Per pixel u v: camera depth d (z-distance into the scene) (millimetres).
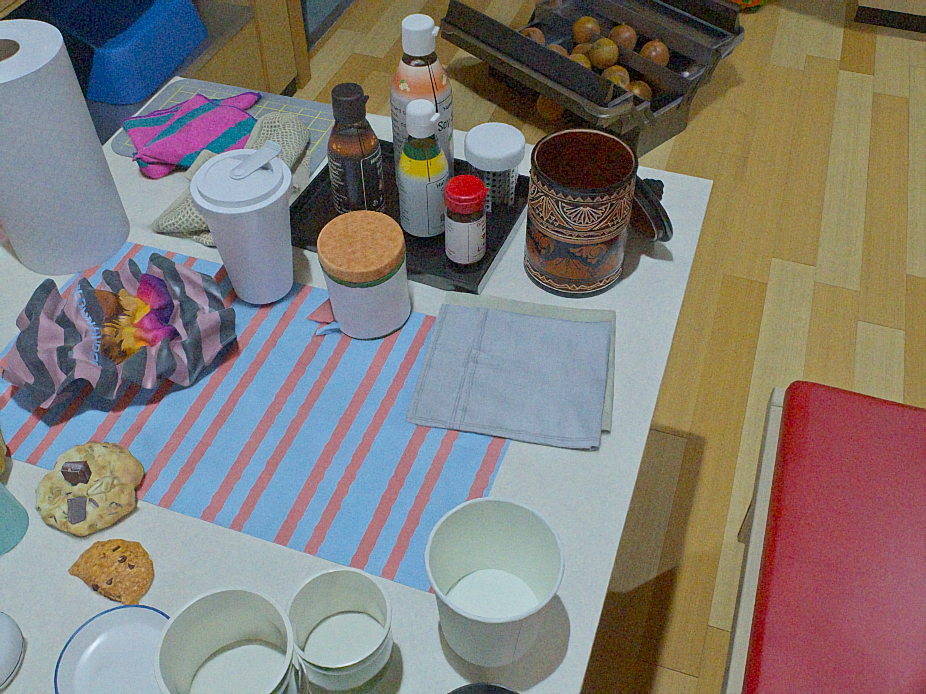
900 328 1882
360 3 2832
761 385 1781
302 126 1113
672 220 1036
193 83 1231
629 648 1422
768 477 1194
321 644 674
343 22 2751
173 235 1023
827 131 2358
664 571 1511
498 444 825
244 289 927
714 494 1612
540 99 2318
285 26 2327
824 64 2580
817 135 2346
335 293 874
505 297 953
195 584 733
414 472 805
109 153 1129
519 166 1106
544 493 791
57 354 852
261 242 875
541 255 929
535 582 707
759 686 956
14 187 892
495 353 888
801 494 1116
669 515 1584
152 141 1110
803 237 2076
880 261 2021
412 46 915
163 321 890
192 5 1991
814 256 2032
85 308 896
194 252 1004
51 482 774
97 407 855
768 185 2205
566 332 907
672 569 1513
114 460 792
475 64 2584
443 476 802
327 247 862
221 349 905
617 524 769
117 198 991
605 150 925
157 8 1927
